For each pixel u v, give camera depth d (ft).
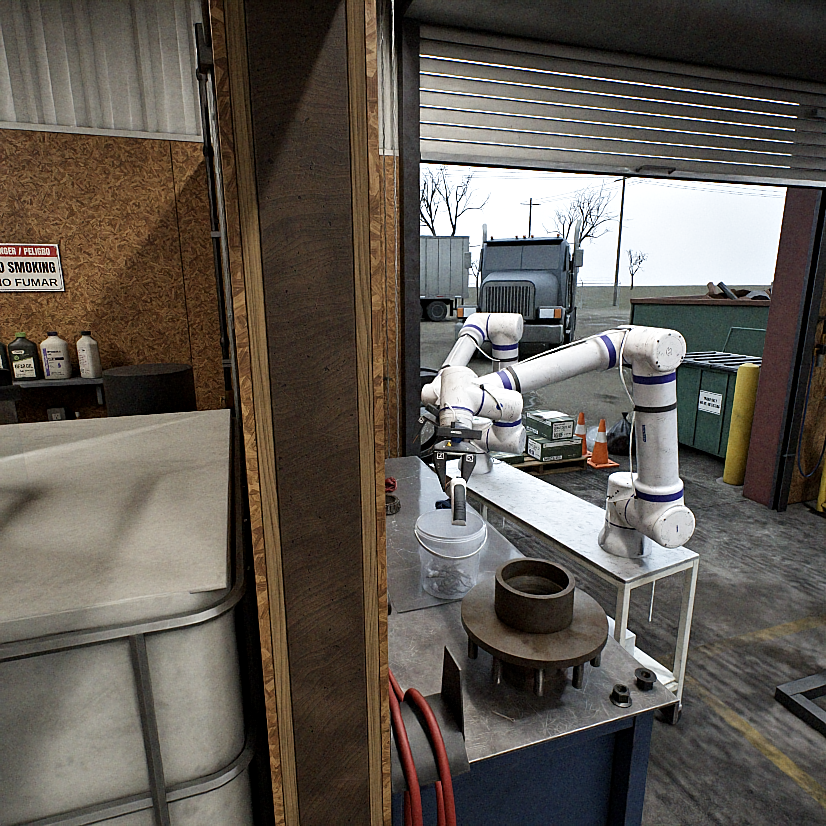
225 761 2.290
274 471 1.873
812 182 11.978
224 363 7.188
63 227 8.080
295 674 2.067
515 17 8.660
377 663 2.176
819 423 14.146
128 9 7.803
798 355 13.223
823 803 6.163
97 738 2.055
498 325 8.604
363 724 2.216
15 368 7.900
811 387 13.761
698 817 6.010
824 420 14.181
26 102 7.669
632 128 10.452
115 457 3.624
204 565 2.217
